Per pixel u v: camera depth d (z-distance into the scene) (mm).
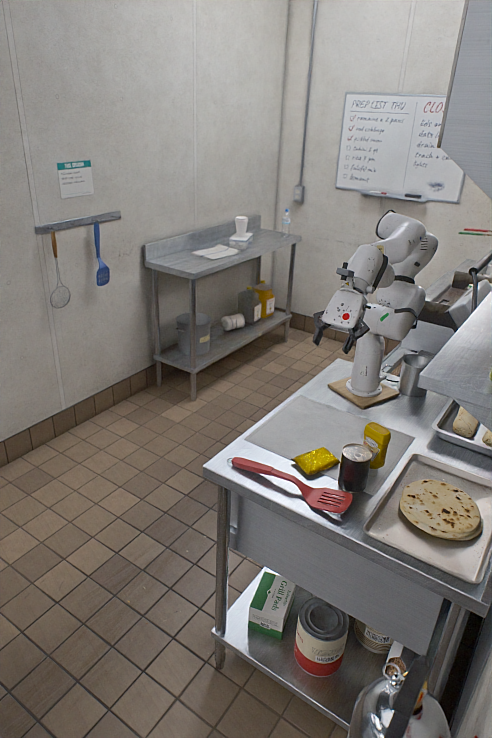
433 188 3565
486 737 648
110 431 3124
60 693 1750
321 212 4109
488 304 1345
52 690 1758
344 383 1870
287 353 4187
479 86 1484
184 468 2840
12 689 1757
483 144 1530
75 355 2992
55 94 2430
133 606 2058
